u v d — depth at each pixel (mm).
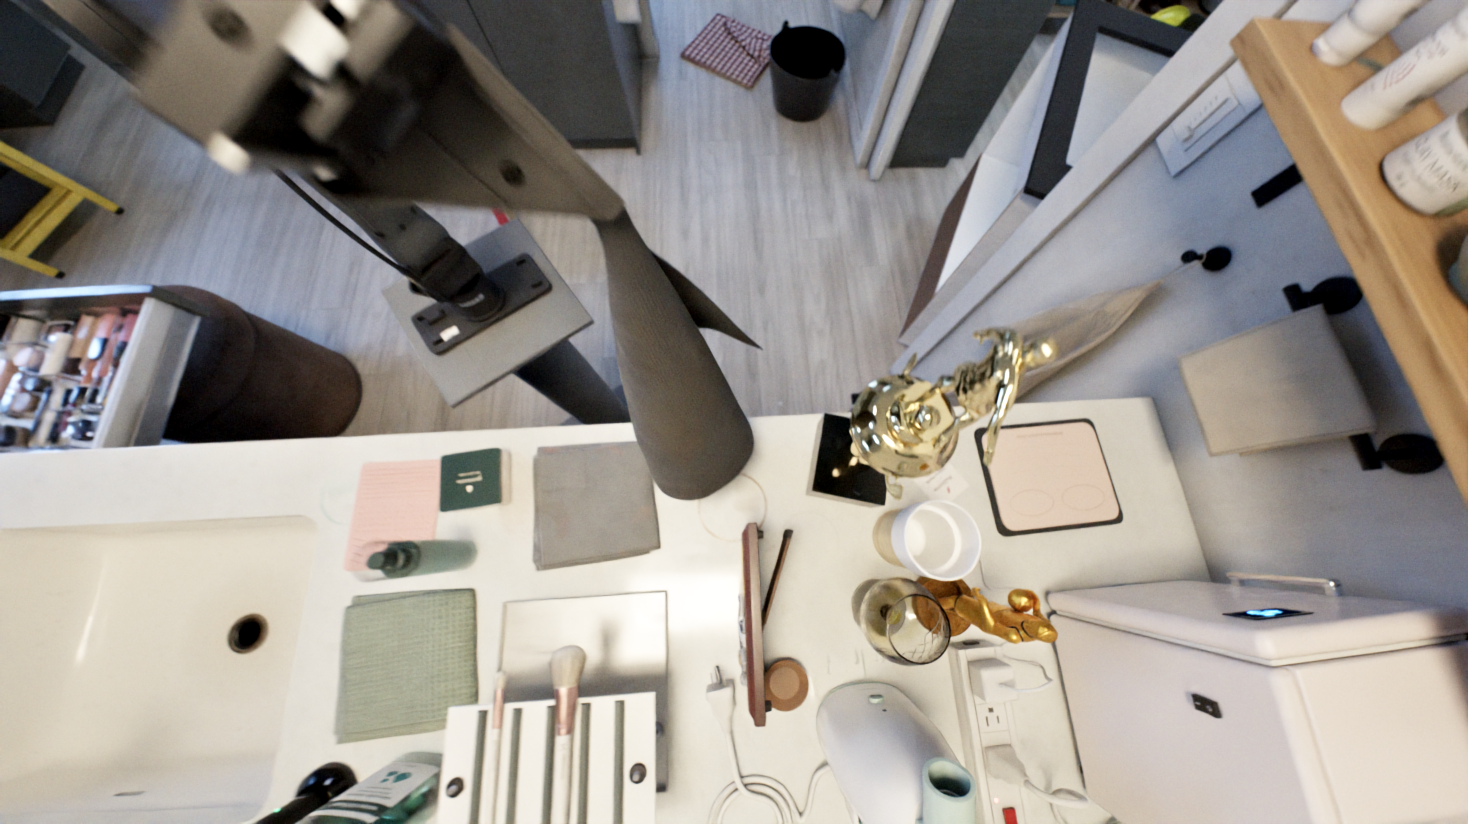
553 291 618
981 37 1357
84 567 614
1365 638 290
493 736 377
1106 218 664
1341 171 308
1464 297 277
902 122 1653
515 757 376
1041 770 469
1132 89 1137
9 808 455
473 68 152
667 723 464
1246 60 362
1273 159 450
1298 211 433
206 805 461
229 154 113
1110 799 418
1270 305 462
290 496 518
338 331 1548
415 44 122
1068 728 482
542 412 1495
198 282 1581
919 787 312
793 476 552
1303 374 393
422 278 454
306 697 459
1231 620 323
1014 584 525
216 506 511
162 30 116
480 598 496
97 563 626
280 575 650
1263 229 464
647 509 525
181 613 629
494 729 378
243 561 651
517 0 1253
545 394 832
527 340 594
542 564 503
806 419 574
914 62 1361
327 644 475
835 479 500
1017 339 215
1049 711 486
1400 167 294
